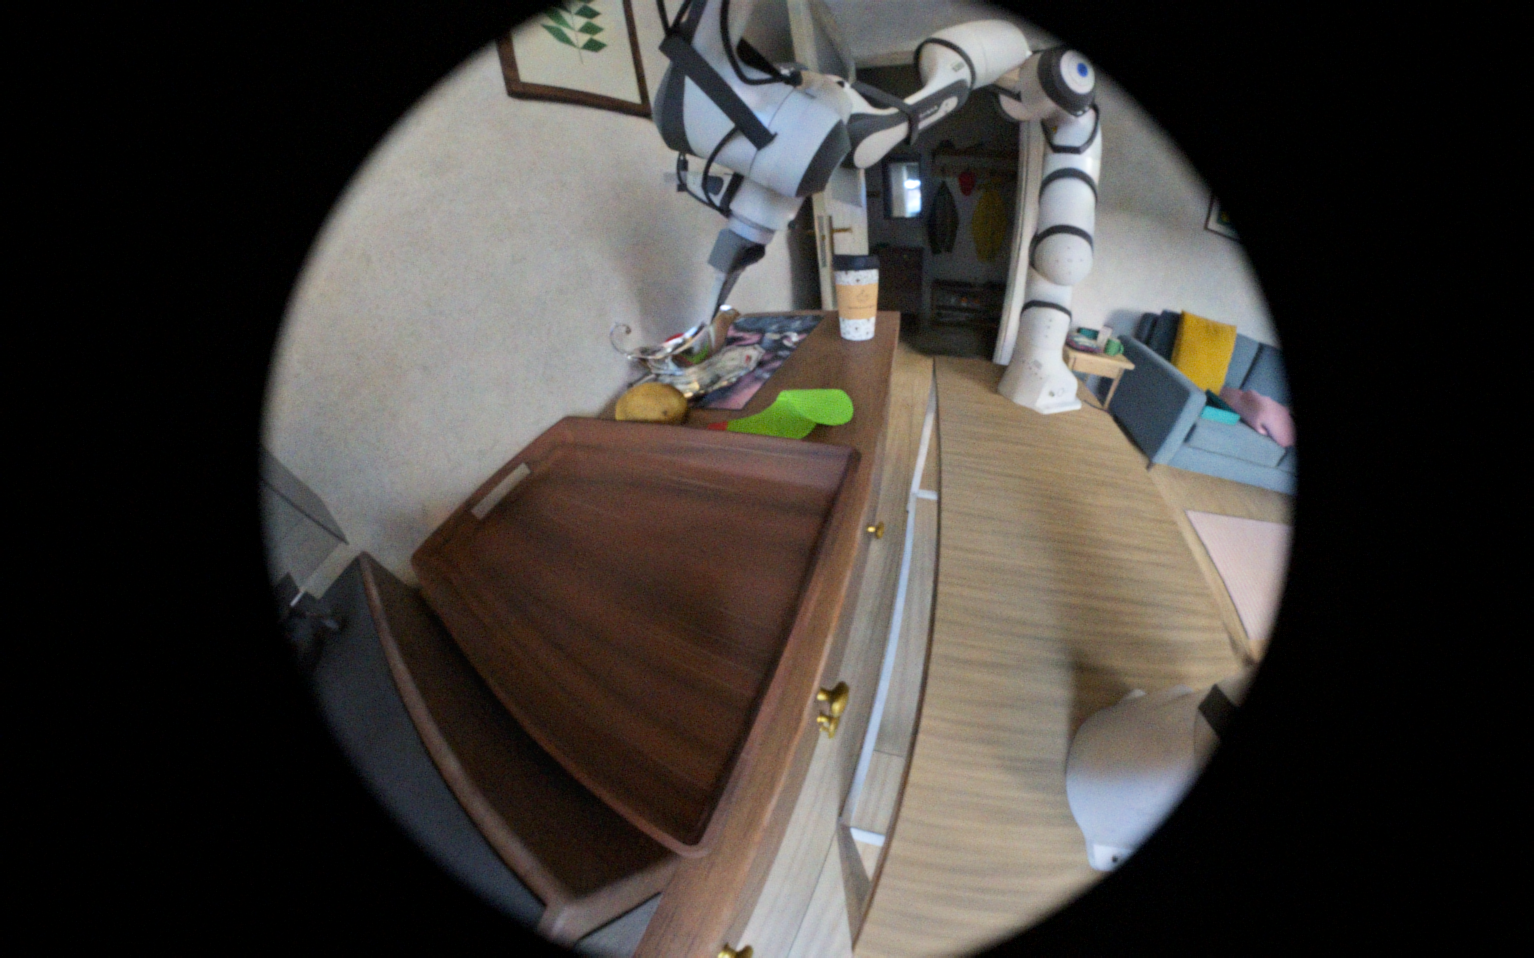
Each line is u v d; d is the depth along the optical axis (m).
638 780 0.110
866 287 0.493
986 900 0.109
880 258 2.871
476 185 0.212
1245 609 0.523
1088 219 0.333
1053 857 0.116
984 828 0.157
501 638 0.188
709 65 0.128
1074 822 0.131
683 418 0.374
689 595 0.211
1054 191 0.344
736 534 0.248
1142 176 0.724
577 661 0.176
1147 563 0.291
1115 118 0.611
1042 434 0.534
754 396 0.435
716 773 0.125
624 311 0.494
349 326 0.146
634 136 0.381
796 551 0.228
